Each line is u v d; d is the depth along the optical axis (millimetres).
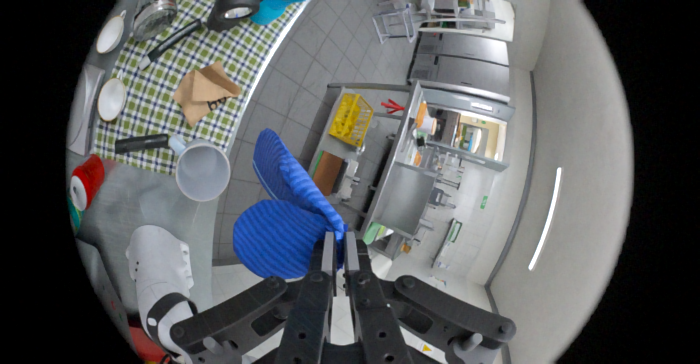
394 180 1188
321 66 1462
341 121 1441
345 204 1894
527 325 474
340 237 100
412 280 60
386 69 2350
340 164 1712
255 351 485
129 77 91
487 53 2069
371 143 2601
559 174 1006
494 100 2140
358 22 1599
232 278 990
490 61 2047
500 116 2348
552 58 1002
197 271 279
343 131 1406
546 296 494
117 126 96
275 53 1078
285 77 1227
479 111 2615
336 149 1645
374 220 1063
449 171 2833
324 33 1337
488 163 2237
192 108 207
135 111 126
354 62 1783
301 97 1415
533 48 1465
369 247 2737
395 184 1186
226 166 242
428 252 2718
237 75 276
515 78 2246
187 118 204
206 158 270
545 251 891
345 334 875
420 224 2732
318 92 1543
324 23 1287
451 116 4836
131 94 107
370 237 1142
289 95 1315
